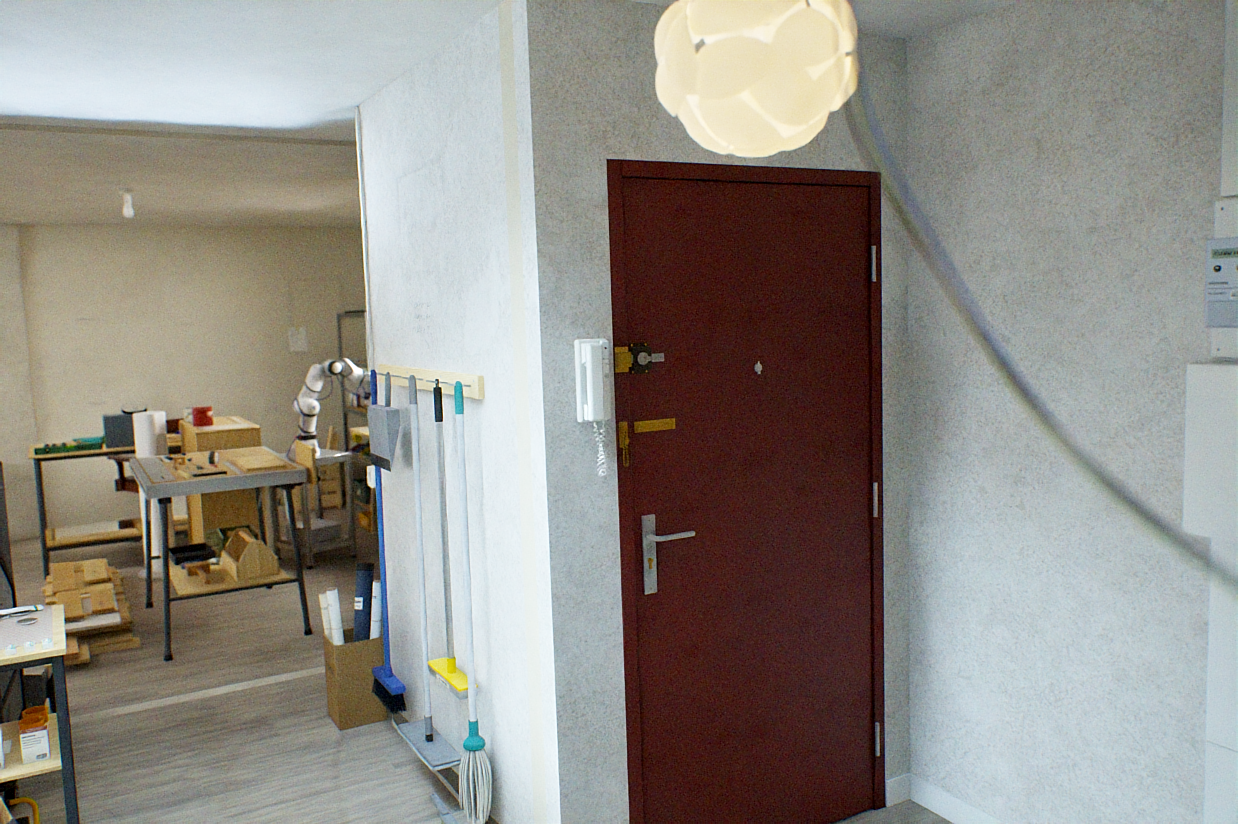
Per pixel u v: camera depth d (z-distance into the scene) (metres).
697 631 2.925
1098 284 2.643
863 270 3.138
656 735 2.880
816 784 3.199
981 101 2.921
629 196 2.708
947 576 3.181
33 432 7.998
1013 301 2.880
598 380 2.620
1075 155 2.672
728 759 3.016
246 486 5.142
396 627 3.993
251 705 4.417
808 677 3.149
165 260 8.422
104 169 5.251
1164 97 2.450
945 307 3.100
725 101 1.736
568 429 2.662
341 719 4.109
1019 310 2.865
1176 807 2.570
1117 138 2.564
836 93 1.756
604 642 2.766
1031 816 2.971
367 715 4.162
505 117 2.682
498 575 2.992
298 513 8.715
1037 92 2.757
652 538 2.781
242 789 3.630
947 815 3.251
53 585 5.866
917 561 3.289
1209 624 2.392
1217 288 2.243
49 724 3.195
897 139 3.161
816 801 3.204
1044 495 2.842
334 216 8.130
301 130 4.346
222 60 3.130
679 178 2.773
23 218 7.485
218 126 4.193
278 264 8.871
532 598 2.783
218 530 5.982
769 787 3.103
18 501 7.982
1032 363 2.841
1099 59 2.590
